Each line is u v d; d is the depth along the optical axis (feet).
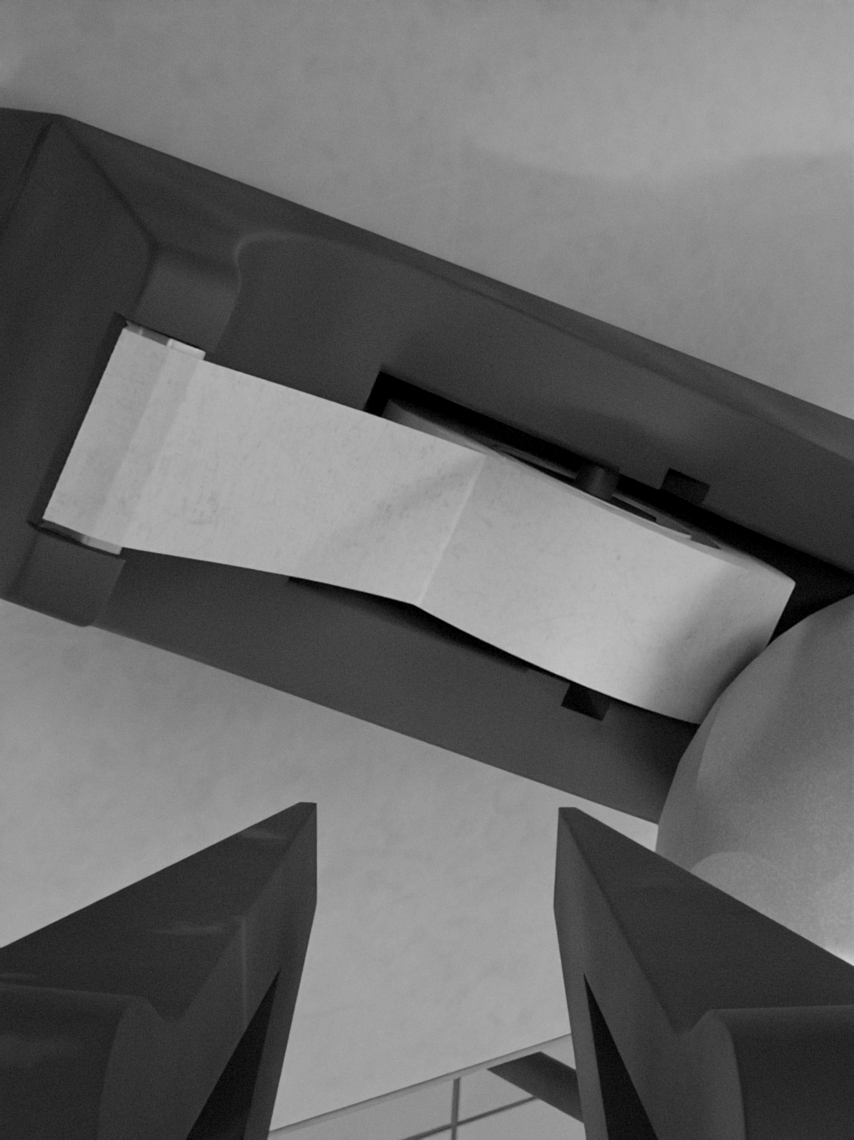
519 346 0.872
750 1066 0.423
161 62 0.888
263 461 0.744
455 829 1.111
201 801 1.022
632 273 1.053
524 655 0.839
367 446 0.791
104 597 0.700
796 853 0.746
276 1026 0.610
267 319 0.798
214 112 0.908
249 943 0.563
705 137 1.049
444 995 1.146
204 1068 0.515
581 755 0.929
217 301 0.686
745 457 0.918
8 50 0.852
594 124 1.012
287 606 0.864
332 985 1.102
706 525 1.024
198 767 1.014
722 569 0.850
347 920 1.093
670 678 0.855
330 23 0.923
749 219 1.080
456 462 0.835
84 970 0.512
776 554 1.011
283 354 0.816
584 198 1.023
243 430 0.726
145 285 0.672
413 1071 1.152
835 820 0.747
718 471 0.915
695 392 0.903
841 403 1.155
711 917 0.559
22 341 0.737
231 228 0.744
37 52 0.858
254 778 1.033
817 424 0.974
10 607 0.935
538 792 1.132
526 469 0.860
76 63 0.869
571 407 0.886
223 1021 0.535
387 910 1.105
